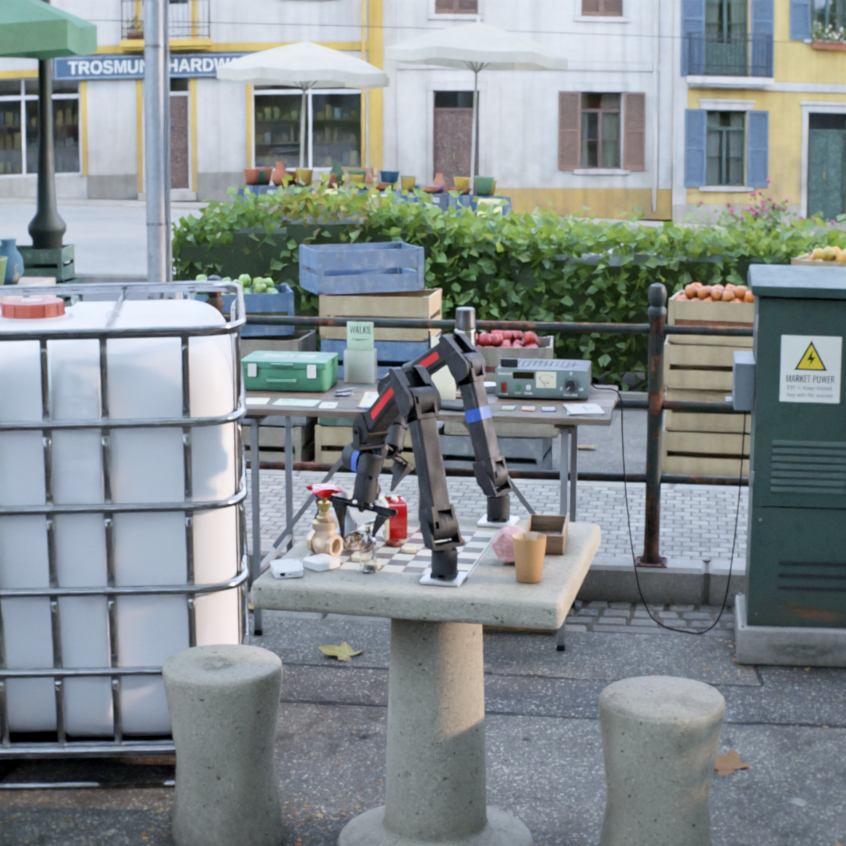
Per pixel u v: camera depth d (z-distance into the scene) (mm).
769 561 5638
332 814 4524
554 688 5488
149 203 6179
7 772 4764
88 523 4557
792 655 5648
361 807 4571
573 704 5342
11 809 4513
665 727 3906
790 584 5639
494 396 6045
